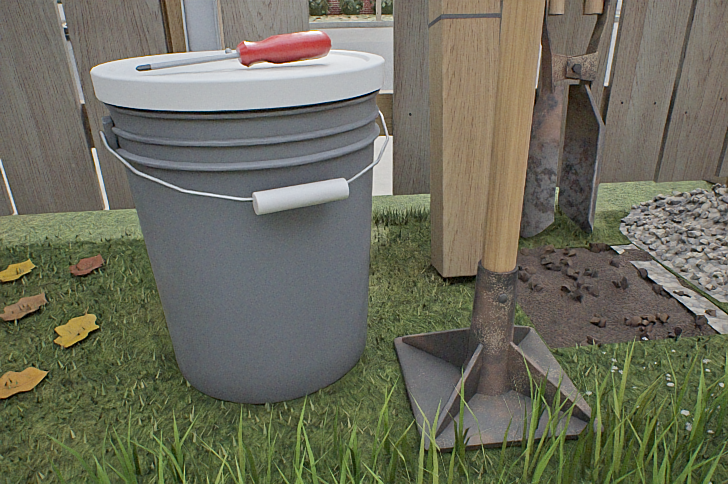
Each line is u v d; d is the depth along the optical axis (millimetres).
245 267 537
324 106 493
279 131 483
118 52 963
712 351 704
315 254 558
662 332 766
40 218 1180
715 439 564
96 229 1118
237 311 562
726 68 1111
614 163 1170
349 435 577
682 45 1094
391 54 4693
